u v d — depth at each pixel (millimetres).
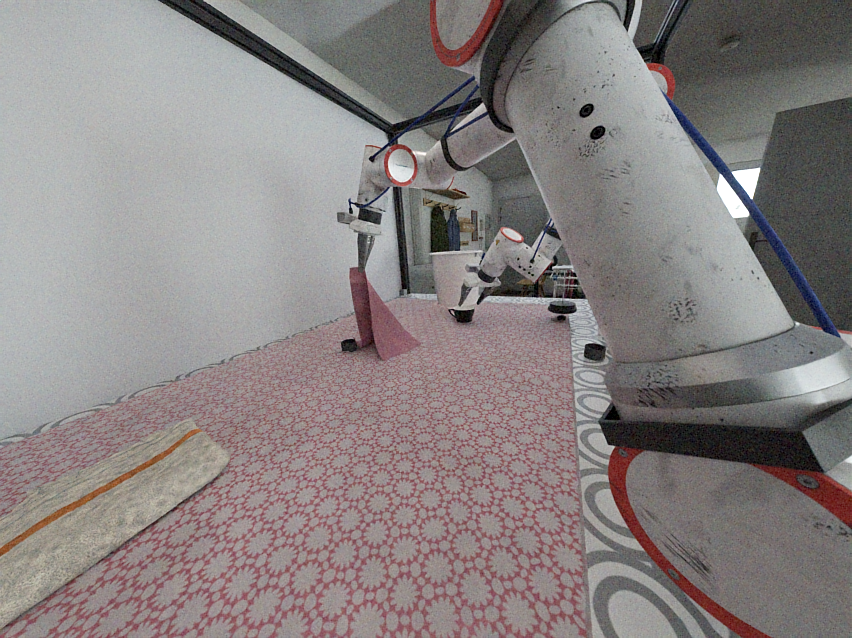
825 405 119
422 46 1765
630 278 164
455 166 532
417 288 2429
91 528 283
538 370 620
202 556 279
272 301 942
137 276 637
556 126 185
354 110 1194
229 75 777
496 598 232
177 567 270
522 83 201
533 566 253
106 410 568
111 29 575
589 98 170
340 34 1625
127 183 612
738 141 4017
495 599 231
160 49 645
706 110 2999
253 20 1434
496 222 5985
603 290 181
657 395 153
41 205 514
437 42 252
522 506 310
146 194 641
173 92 671
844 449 109
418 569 256
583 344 759
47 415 537
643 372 164
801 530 114
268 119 886
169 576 263
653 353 161
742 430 123
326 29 1581
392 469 373
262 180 882
